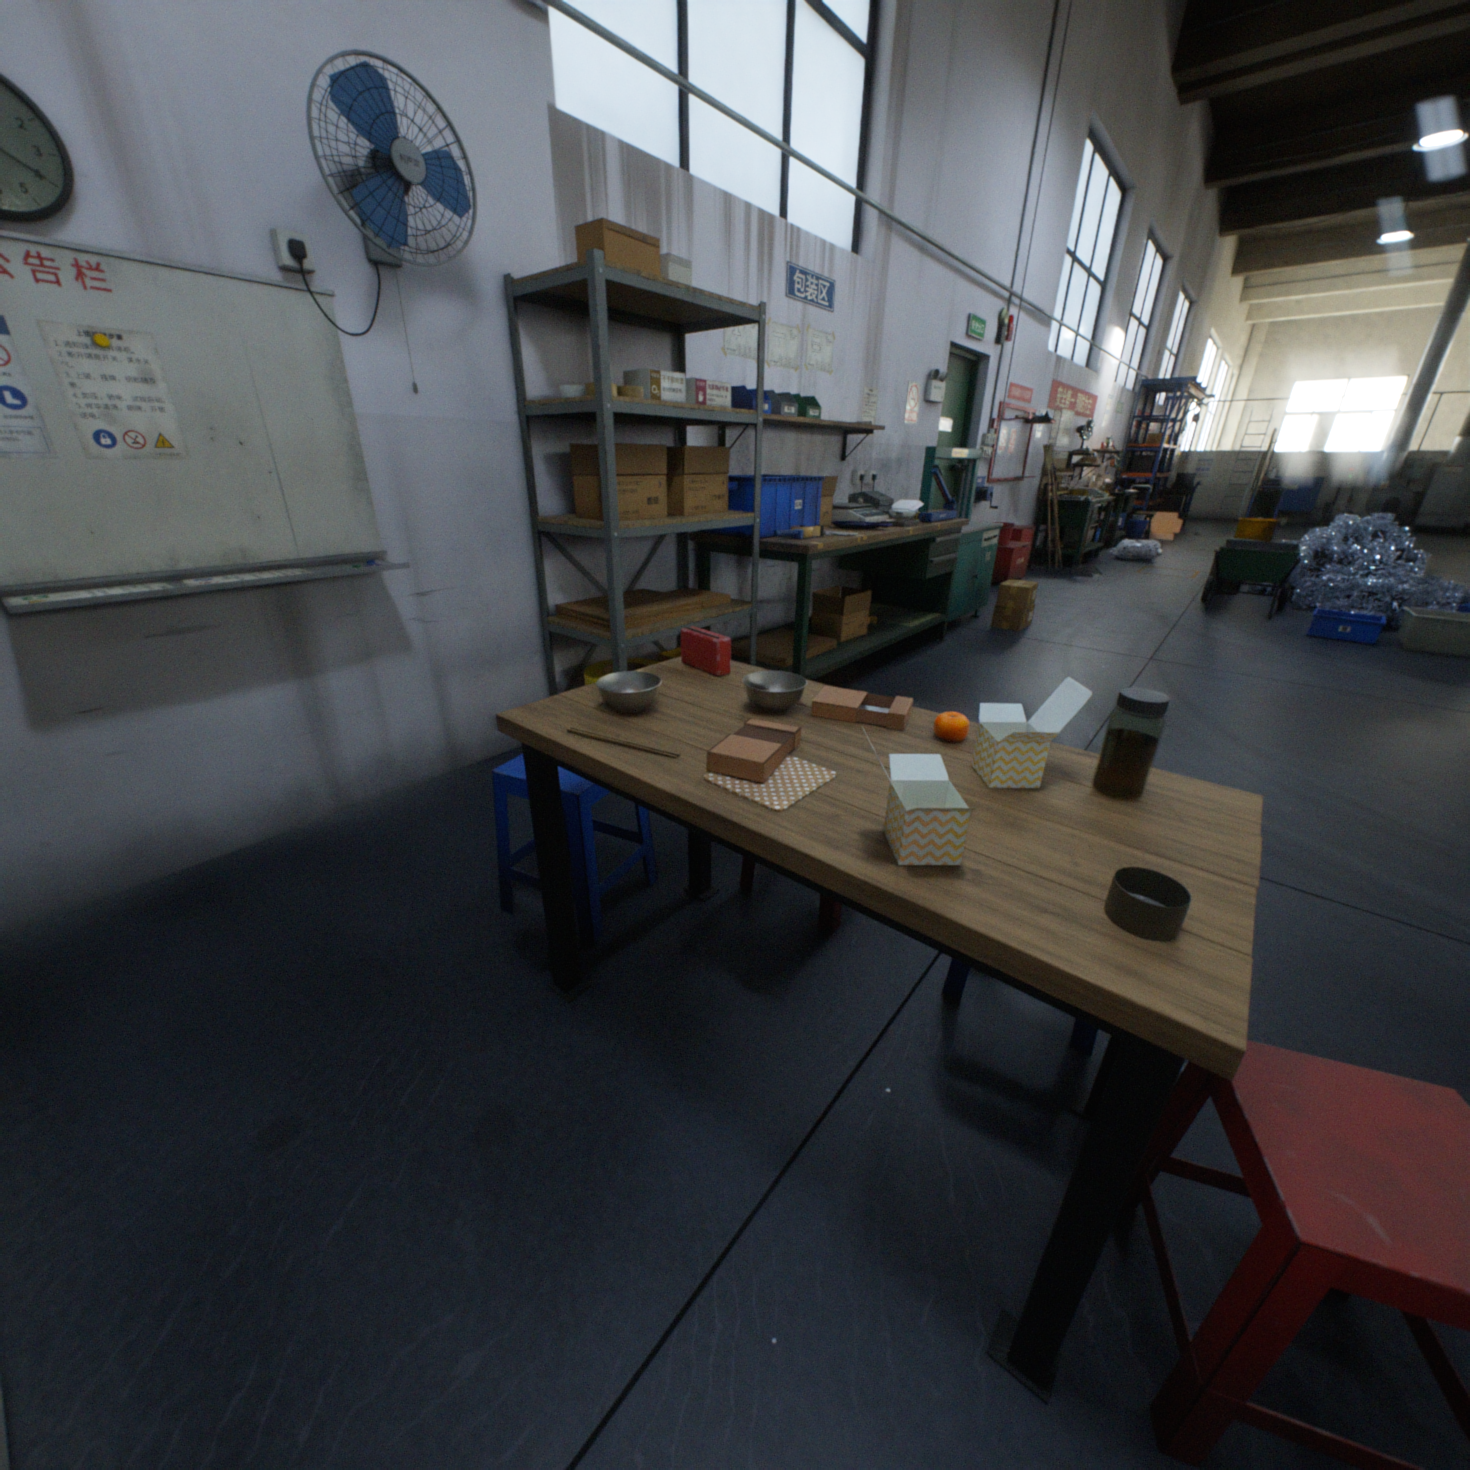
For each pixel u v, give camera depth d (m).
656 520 2.448
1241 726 3.122
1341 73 8.582
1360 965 1.632
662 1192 1.108
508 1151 1.171
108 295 1.518
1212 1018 0.578
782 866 0.850
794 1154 1.177
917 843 0.777
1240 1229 1.065
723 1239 1.043
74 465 1.548
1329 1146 0.748
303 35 1.670
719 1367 0.896
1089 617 5.309
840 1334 0.931
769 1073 1.326
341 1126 1.211
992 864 0.796
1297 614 5.506
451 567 2.357
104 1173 1.127
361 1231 1.048
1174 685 3.693
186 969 1.576
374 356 1.988
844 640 3.764
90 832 1.763
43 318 1.451
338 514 2.014
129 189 1.509
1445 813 2.357
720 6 2.773
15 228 1.397
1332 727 3.123
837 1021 1.451
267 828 2.108
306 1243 1.031
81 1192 1.098
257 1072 1.315
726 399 2.702
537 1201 1.093
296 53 1.669
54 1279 0.982
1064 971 0.632
